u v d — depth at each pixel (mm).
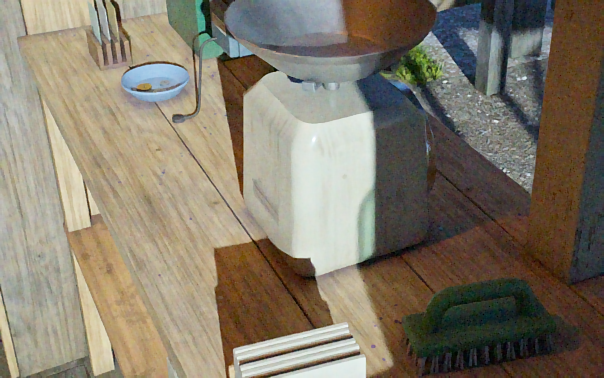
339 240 1165
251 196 1271
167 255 1233
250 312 1130
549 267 1201
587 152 1076
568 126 1094
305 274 1172
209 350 1073
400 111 1140
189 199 1350
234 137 1510
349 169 1125
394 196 1176
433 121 1552
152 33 1888
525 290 1036
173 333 1100
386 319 1116
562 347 1074
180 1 1807
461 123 3416
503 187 1371
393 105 1139
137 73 1686
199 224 1294
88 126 1546
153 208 1331
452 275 1189
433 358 1031
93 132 1528
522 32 3867
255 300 1150
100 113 1587
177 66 1694
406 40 1149
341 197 1137
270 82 1199
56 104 1616
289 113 1127
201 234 1273
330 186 1122
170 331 1103
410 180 1177
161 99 1622
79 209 2067
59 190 2049
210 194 1361
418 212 1207
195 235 1272
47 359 2273
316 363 892
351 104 1143
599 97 1041
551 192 1157
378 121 1127
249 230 1281
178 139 1506
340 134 1106
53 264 2156
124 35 1879
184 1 1780
